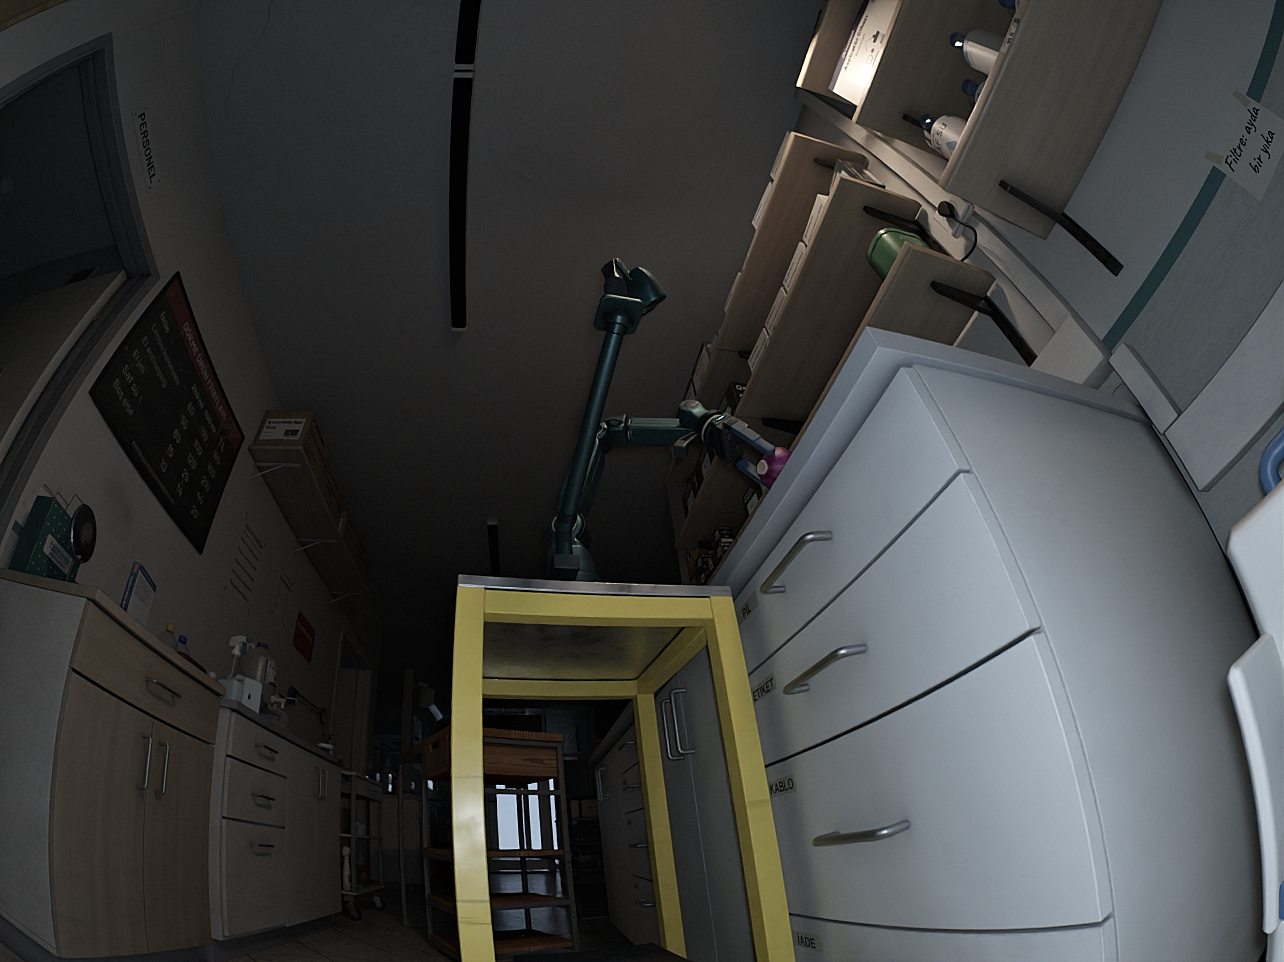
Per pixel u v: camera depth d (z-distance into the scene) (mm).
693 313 2459
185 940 631
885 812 414
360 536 3644
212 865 925
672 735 1111
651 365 2699
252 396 2177
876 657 466
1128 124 501
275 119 1366
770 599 699
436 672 6253
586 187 1889
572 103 1598
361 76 1343
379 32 1225
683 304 2411
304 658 2847
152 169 1036
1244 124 268
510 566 4203
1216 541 450
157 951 506
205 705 1089
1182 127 393
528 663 888
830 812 502
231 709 1240
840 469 548
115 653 730
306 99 1347
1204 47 266
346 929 1649
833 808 498
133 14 567
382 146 1592
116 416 1140
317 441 2467
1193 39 279
